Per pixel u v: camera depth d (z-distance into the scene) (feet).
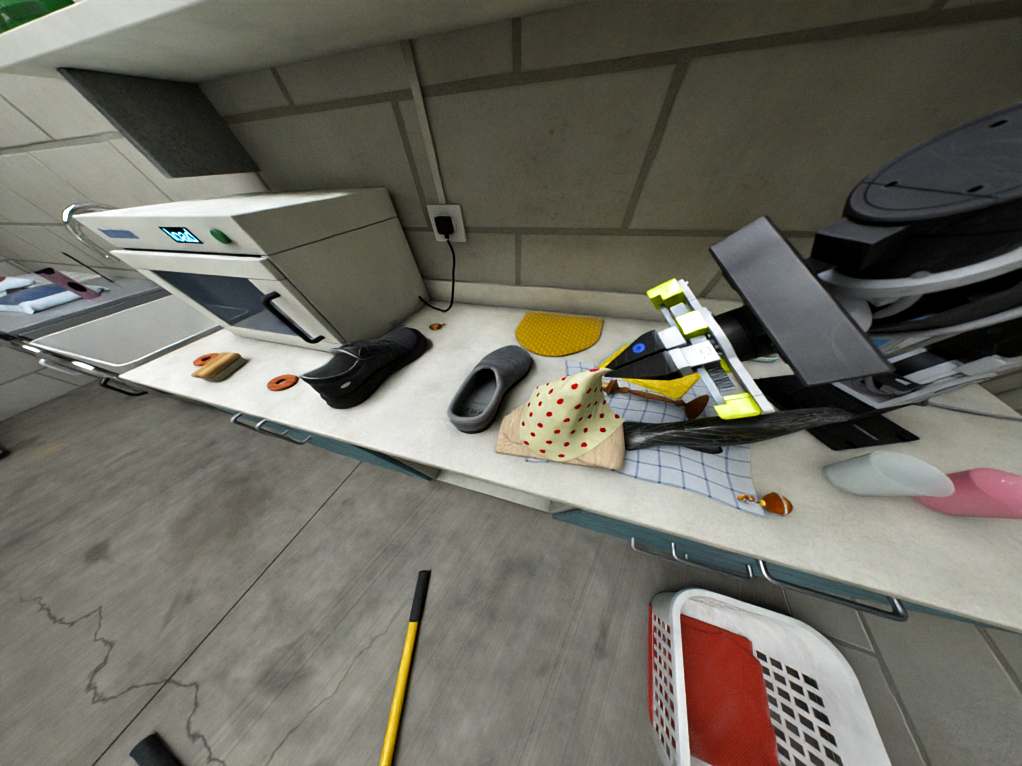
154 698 2.408
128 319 3.075
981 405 1.266
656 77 1.040
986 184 0.266
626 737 2.116
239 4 0.801
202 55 1.135
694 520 0.953
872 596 1.259
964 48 0.825
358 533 3.381
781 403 1.306
